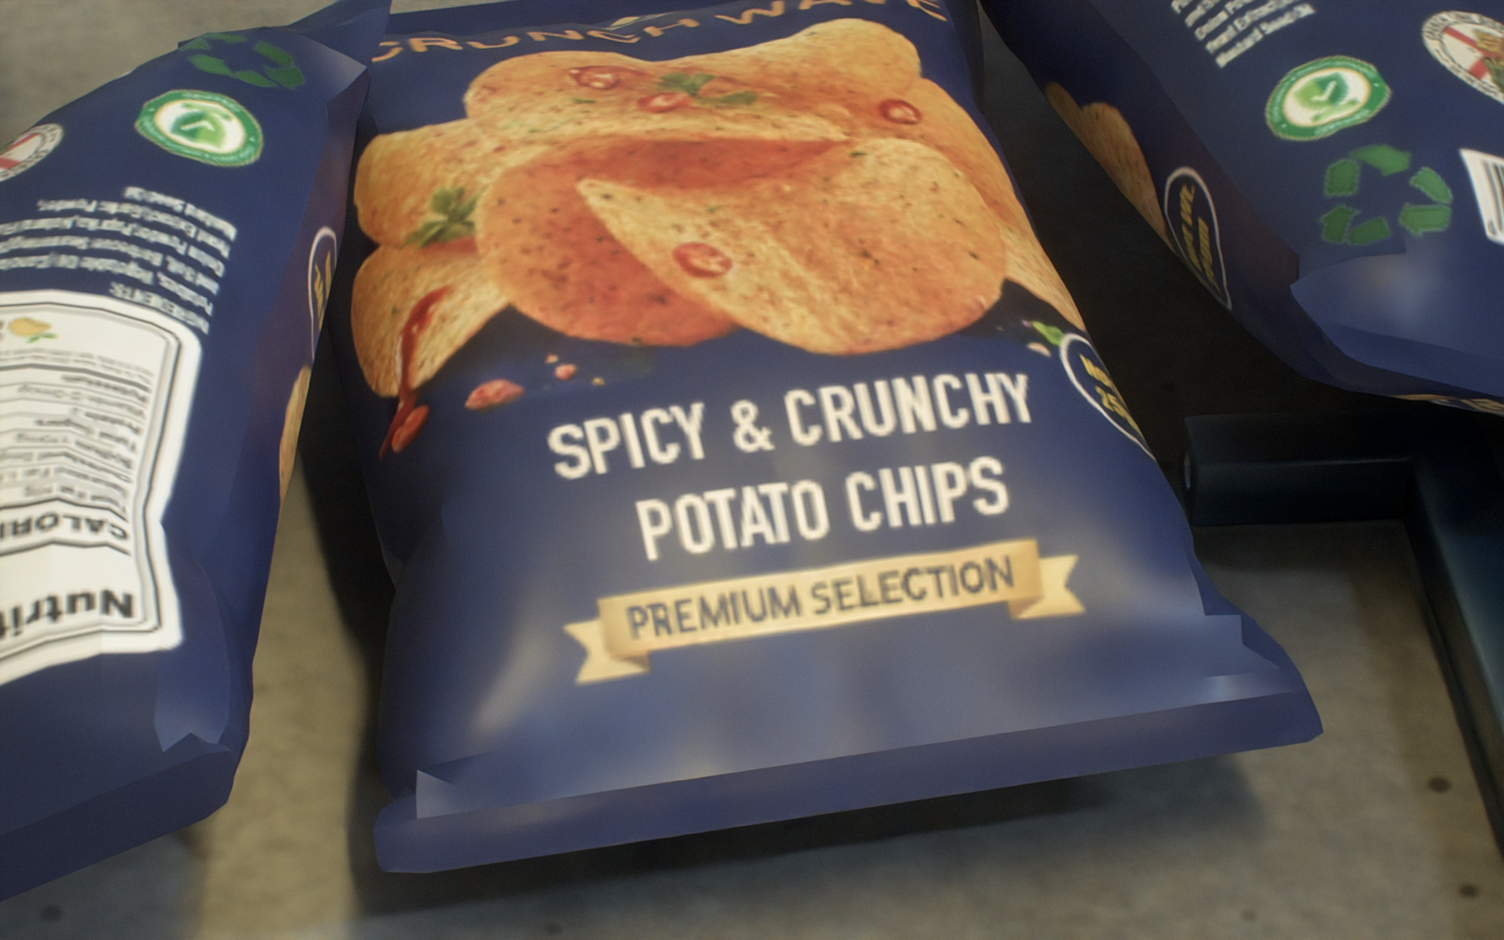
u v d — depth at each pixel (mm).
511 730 444
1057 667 457
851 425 462
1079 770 454
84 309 438
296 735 485
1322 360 466
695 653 451
